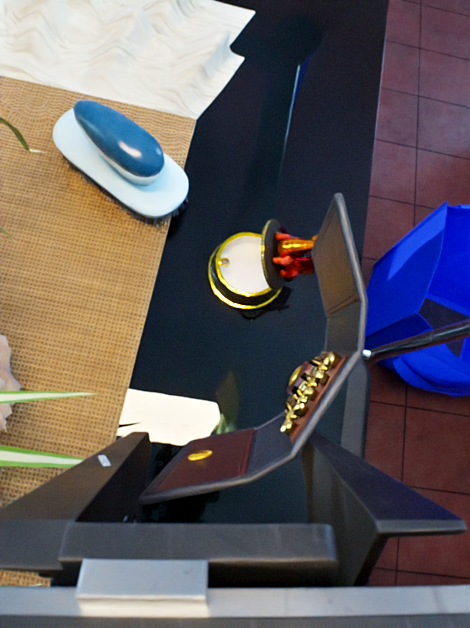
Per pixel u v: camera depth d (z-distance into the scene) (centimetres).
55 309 46.7
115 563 8.6
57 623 8.2
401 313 99.7
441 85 155.9
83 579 8.3
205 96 54.9
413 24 161.5
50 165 50.6
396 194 142.7
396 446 123.1
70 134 48.1
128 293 48.0
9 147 50.6
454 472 123.1
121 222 49.9
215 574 9.1
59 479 12.4
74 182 50.4
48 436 43.6
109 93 53.5
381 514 10.2
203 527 9.2
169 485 17.8
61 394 26.7
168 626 8.2
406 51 157.9
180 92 53.5
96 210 49.9
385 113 150.1
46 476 42.7
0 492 41.9
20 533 9.4
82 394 27.7
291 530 9.2
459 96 155.6
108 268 48.4
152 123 53.3
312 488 16.9
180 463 21.5
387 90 152.6
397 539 117.1
